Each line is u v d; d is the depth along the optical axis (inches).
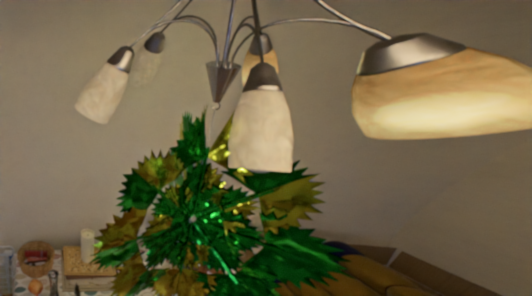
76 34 56.00
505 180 66.02
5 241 78.43
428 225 71.70
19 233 77.23
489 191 66.95
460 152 65.76
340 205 72.27
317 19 16.59
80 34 55.99
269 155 12.43
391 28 55.60
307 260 21.18
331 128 63.56
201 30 55.40
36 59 58.04
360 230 75.26
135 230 23.54
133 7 53.91
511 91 15.28
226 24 54.82
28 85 60.27
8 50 57.38
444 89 16.00
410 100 16.26
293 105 61.39
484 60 15.36
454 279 68.73
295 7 53.39
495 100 15.32
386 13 54.58
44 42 56.67
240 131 13.32
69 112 62.68
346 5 53.63
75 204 73.08
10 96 61.31
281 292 54.47
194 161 22.60
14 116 63.21
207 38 56.00
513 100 15.50
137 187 21.68
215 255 25.54
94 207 73.39
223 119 63.01
